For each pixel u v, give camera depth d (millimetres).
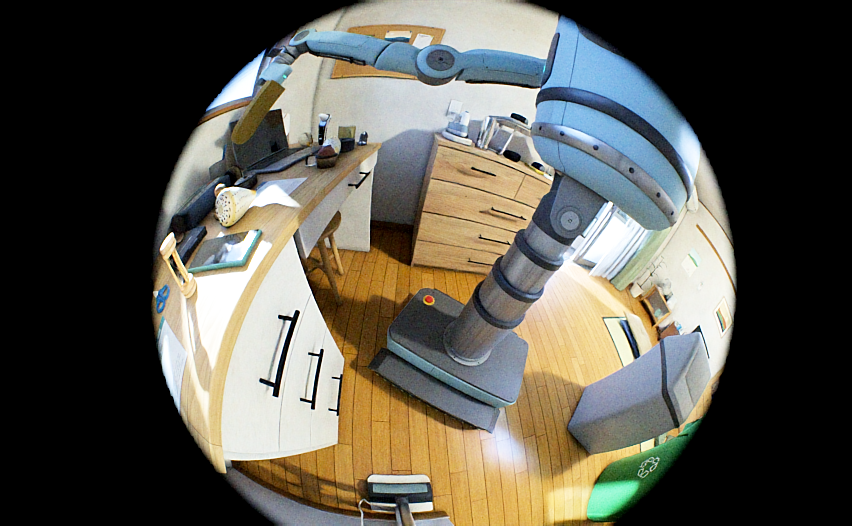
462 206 910
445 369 605
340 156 486
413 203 1304
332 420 454
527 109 793
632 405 408
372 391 686
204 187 148
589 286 1773
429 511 372
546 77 135
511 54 180
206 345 77
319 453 433
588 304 1530
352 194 902
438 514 350
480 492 463
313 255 1066
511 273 388
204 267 113
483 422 593
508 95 733
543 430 702
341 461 445
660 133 51
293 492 239
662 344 451
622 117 79
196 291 96
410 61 194
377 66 198
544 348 1059
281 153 434
